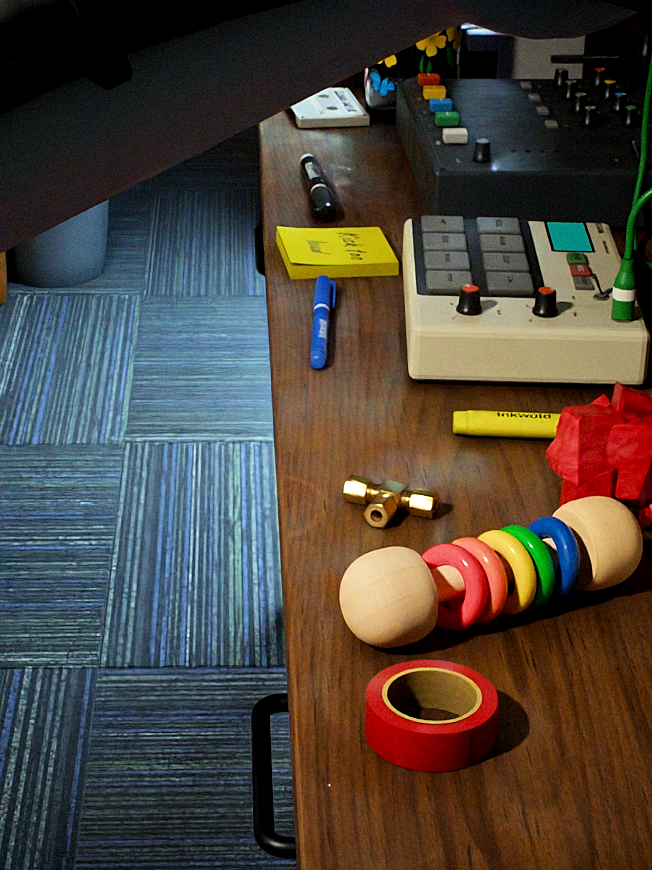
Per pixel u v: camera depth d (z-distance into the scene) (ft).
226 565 7.793
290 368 3.648
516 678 2.642
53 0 0.649
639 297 4.045
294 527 3.044
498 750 2.480
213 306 10.515
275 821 6.209
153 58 0.698
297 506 3.112
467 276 3.732
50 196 0.722
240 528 8.095
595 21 0.782
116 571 7.728
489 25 0.762
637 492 2.998
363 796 2.381
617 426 2.965
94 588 7.597
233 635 7.284
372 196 4.659
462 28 5.642
